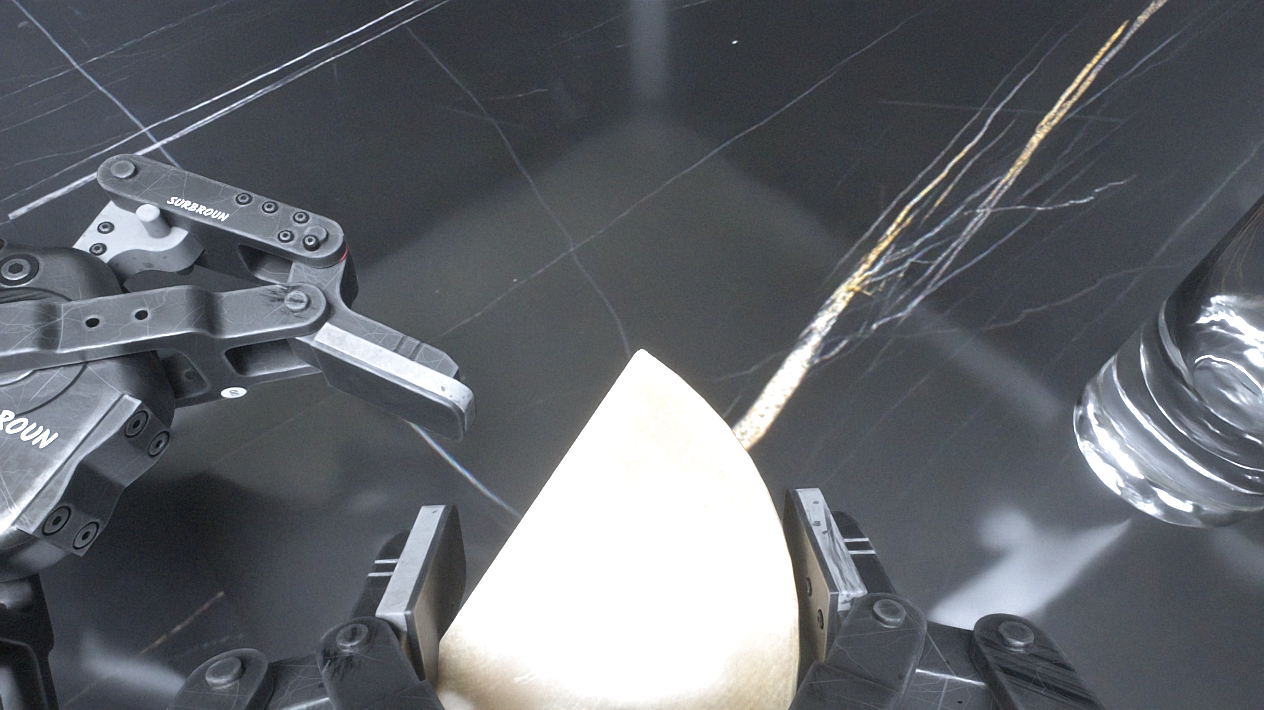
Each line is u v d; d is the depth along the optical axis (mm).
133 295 160
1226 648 201
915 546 218
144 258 182
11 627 145
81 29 363
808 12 355
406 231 288
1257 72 323
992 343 254
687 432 161
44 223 296
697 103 323
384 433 242
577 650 145
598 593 149
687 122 317
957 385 246
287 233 178
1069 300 262
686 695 142
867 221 285
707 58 339
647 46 345
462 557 168
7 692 146
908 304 264
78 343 153
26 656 148
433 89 333
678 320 263
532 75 336
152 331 157
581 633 146
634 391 164
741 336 258
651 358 167
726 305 266
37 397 153
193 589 217
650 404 163
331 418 246
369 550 222
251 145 317
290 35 357
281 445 241
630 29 352
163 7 371
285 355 186
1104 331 255
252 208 180
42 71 347
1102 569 213
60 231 293
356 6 368
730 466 158
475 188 300
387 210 295
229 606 214
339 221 292
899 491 227
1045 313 260
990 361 250
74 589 218
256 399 251
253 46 353
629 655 144
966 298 264
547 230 287
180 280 279
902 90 323
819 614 138
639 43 346
